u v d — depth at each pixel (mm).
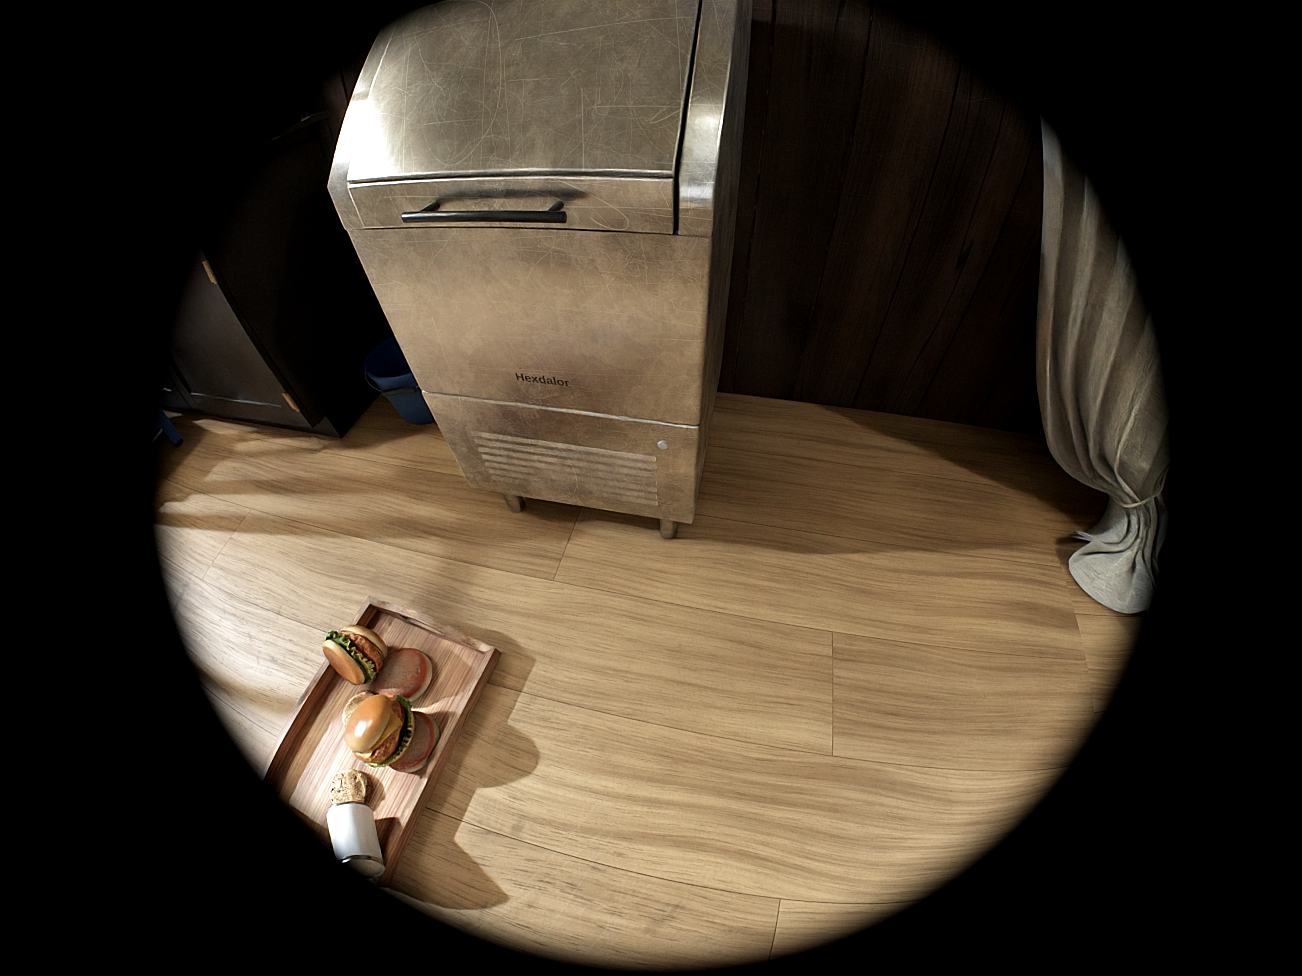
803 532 1026
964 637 848
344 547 1011
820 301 1085
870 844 626
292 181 925
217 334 940
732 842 642
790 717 768
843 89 751
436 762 687
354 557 993
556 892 594
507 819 664
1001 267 918
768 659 839
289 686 790
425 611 909
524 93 448
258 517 1068
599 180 447
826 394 1289
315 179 990
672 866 622
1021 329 1010
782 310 1125
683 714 777
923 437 1222
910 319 1065
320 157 984
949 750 712
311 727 735
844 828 646
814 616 893
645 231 480
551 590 941
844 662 829
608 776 711
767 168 890
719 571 964
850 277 1024
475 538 1028
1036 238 851
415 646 850
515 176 460
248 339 919
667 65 424
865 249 968
